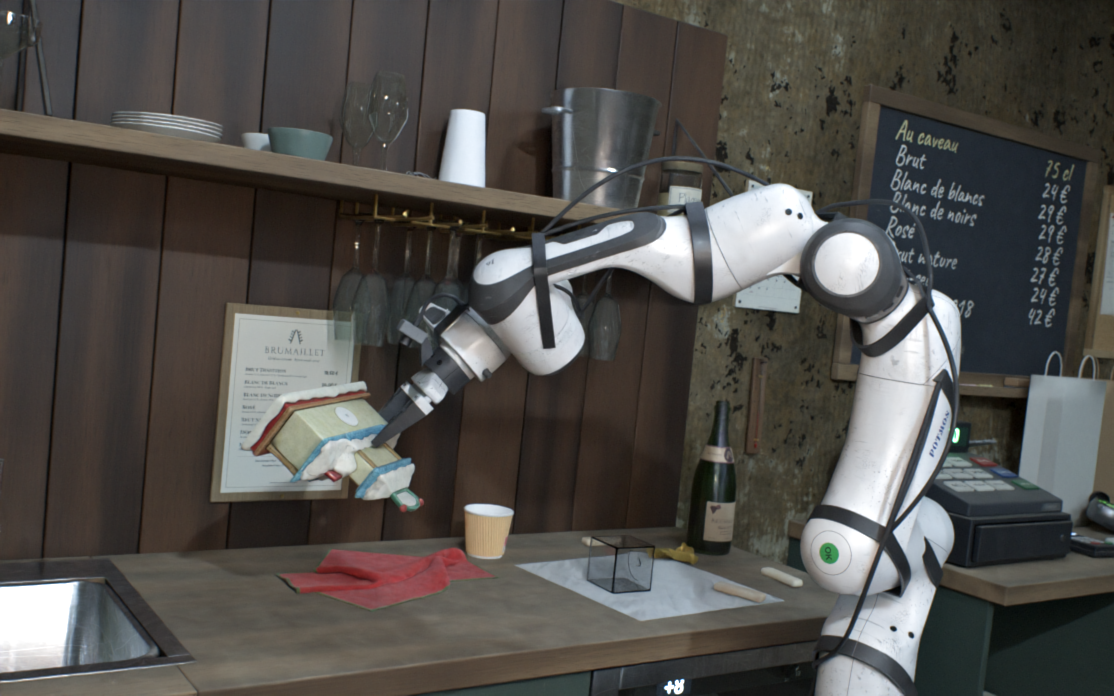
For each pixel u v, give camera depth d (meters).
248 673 1.269
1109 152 3.174
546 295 1.316
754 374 2.462
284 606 1.534
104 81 1.643
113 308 1.683
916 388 1.218
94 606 1.556
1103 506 2.795
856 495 1.216
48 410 1.648
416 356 1.977
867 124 2.563
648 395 2.288
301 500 1.884
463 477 2.059
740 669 1.719
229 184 1.762
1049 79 2.985
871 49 2.577
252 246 1.793
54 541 1.670
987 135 2.833
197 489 1.784
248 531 1.837
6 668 1.513
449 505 2.048
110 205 1.665
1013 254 2.947
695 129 2.284
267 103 1.782
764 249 1.270
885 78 2.615
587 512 2.232
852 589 1.193
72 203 1.636
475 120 1.891
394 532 1.989
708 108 2.298
